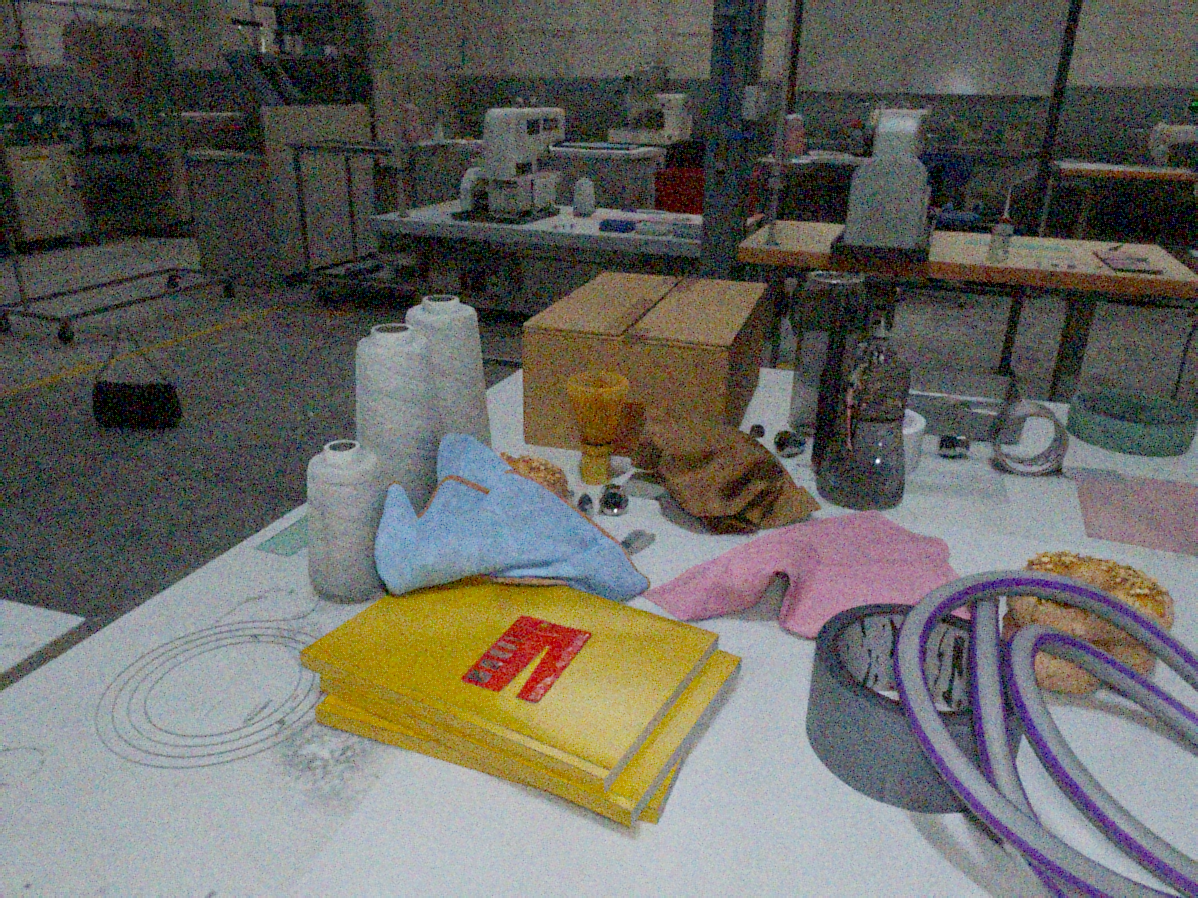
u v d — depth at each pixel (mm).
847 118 5994
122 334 4224
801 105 6066
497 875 423
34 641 619
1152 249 2351
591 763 451
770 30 5970
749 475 826
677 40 6195
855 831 452
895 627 541
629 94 5900
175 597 647
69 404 3304
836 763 486
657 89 6358
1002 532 770
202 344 4091
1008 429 956
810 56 3720
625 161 4013
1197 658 519
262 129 4834
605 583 625
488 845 439
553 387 905
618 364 876
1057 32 3395
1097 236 5687
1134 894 375
